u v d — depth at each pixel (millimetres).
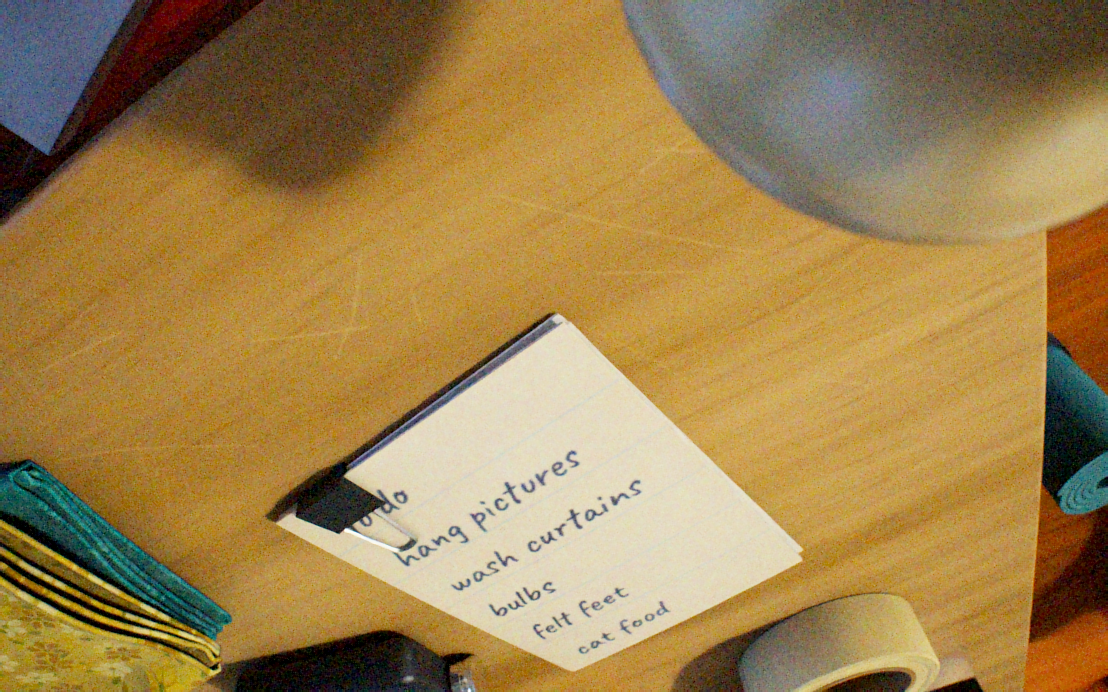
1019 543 327
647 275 192
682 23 74
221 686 321
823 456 254
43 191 155
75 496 221
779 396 230
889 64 54
